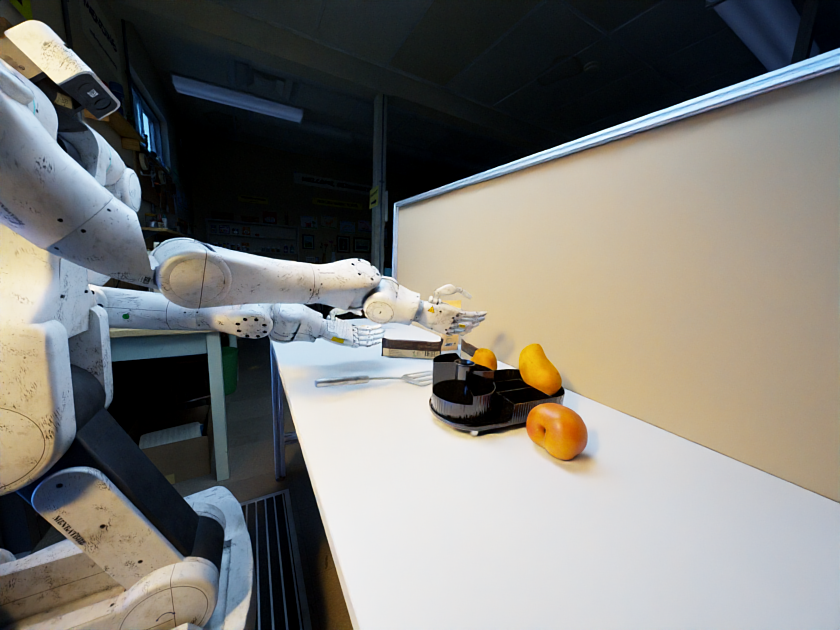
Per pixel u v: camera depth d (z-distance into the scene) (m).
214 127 4.104
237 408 2.084
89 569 0.615
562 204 0.743
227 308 0.661
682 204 0.541
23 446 0.423
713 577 0.300
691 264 0.533
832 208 0.403
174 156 3.450
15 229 0.312
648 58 2.410
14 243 0.417
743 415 0.485
